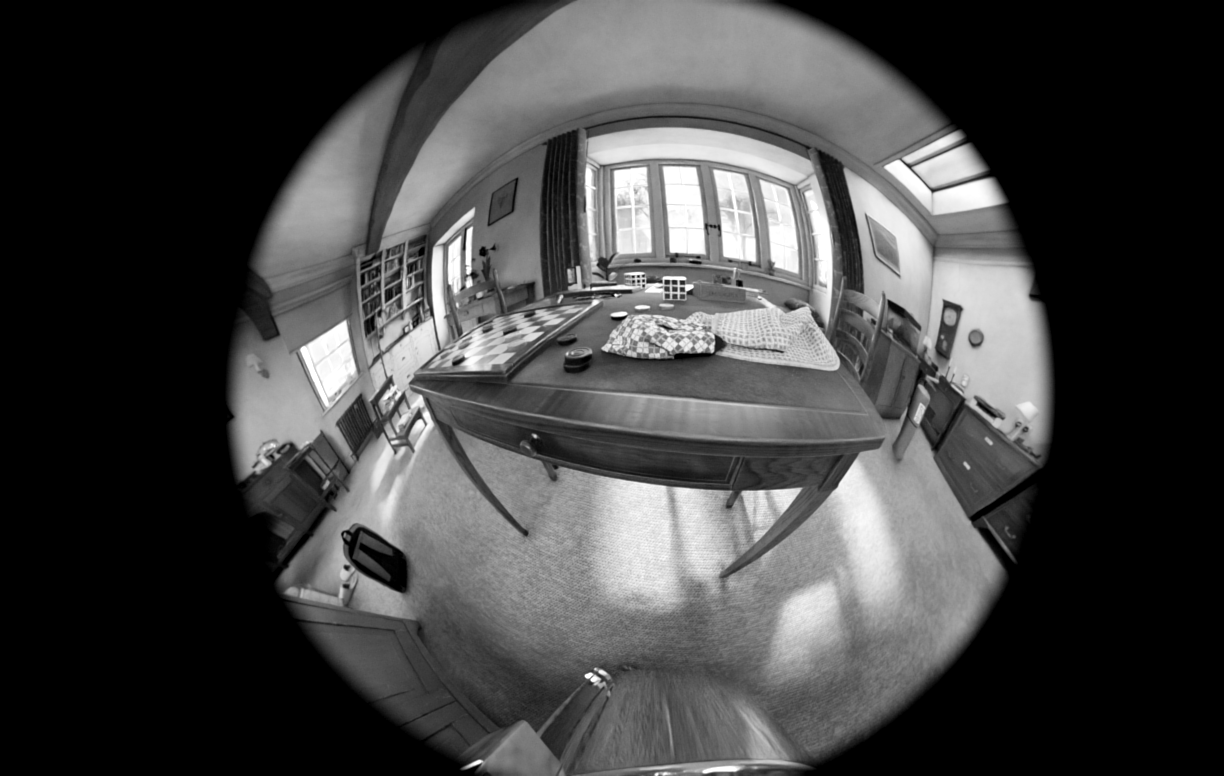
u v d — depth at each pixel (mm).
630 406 183
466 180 640
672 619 399
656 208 1742
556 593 480
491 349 303
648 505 848
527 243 1399
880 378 865
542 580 520
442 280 1934
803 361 236
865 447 118
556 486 926
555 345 311
